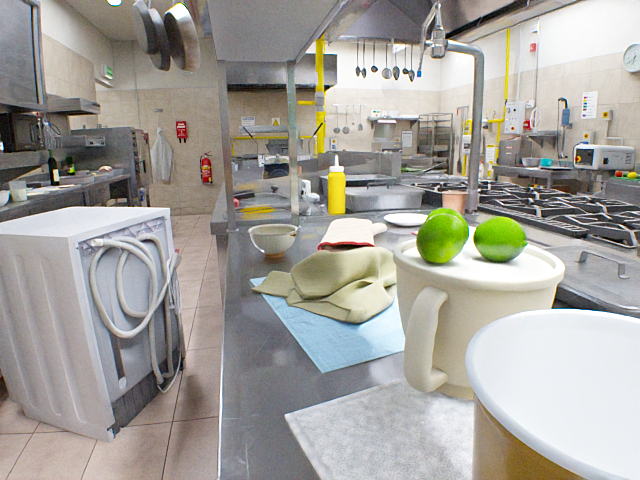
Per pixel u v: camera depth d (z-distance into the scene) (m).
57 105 3.314
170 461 1.387
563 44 4.253
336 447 0.338
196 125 6.387
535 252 0.429
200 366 2.040
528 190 2.168
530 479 0.162
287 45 0.975
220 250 1.335
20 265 1.339
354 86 6.804
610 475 0.128
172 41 2.519
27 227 1.424
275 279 0.745
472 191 1.406
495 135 5.714
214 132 6.478
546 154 4.743
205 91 6.286
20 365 1.493
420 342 0.341
